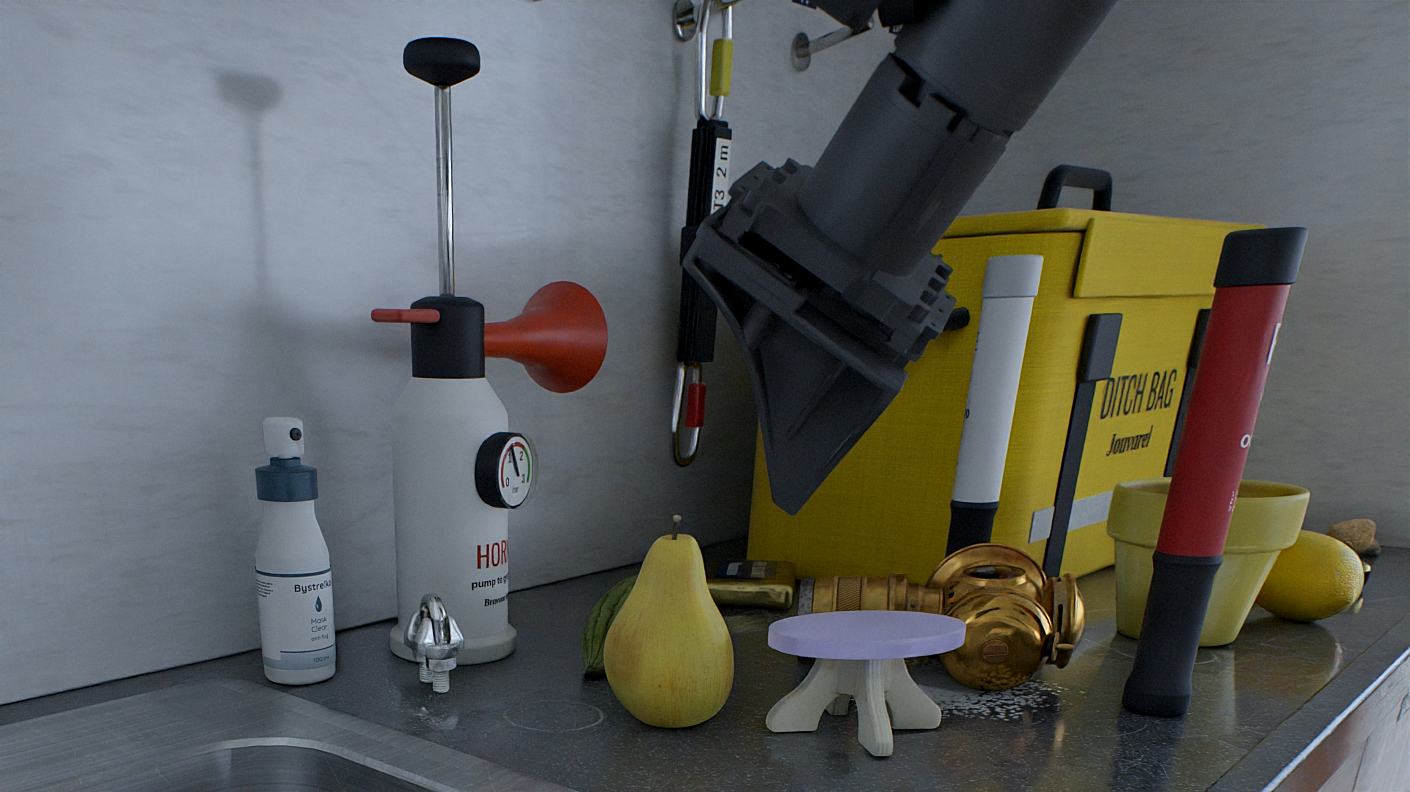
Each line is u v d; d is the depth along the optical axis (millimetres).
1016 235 813
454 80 663
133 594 696
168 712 641
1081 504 941
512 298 865
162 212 659
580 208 896
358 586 820
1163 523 633
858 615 629
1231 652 774
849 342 478
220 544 731
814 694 616
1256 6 1080
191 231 673
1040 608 670
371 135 746
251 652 765
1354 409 1098
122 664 701
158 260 663
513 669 734
